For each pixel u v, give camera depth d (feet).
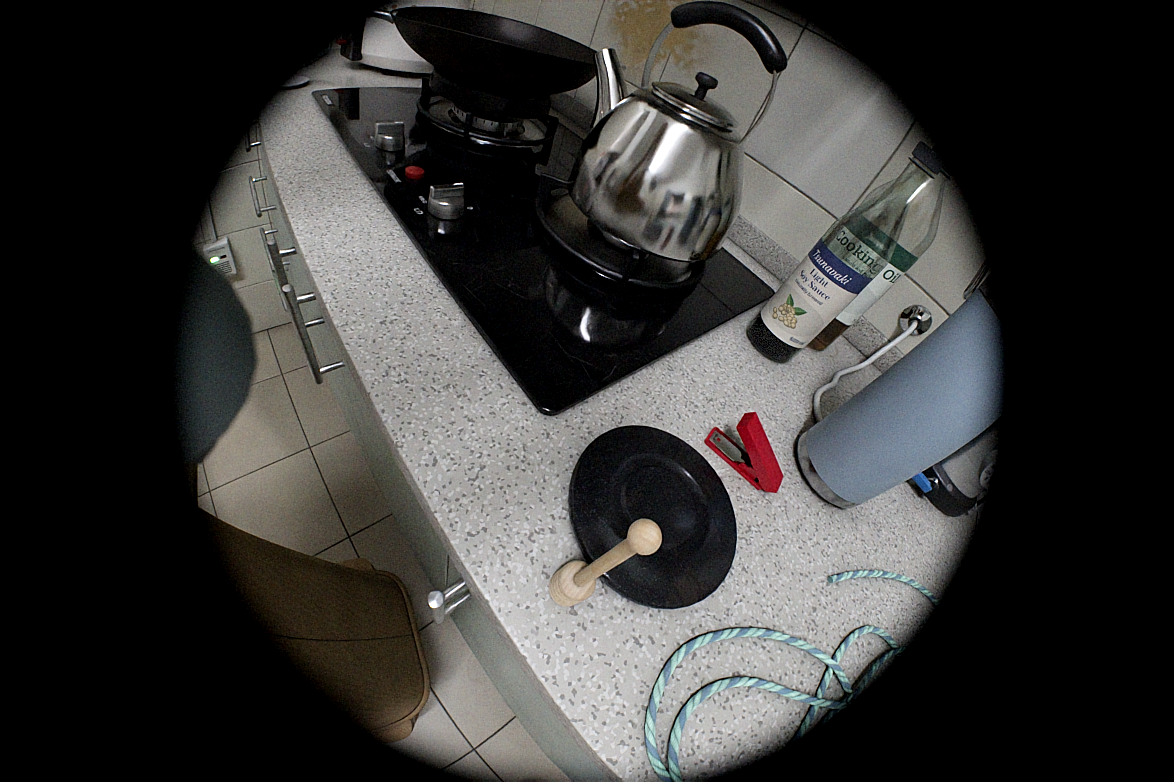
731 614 0.728
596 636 0.631
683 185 1.066
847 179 1.506
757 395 1.209
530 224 1.365
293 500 2.935
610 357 1.055
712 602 0.734
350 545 2.897
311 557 1.253
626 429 0.897
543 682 0.561
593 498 0.755
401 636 1.904
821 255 1.104
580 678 0.580
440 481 0.717
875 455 0.840
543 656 0.586
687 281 1.372
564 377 0.953
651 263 1.454
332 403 3.596
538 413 0.890
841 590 0.841
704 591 0.706
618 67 1.190
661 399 1.053
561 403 0.898
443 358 0.900
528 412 0.882
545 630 0.613
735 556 0.817
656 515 0.768
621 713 0.561
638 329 1.178
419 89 1.982
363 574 1.723
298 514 2.885
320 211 1.089
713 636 0.673
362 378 0.795
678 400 1.073
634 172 1.072
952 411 0.682
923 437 0.745
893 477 0.839
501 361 0.938
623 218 1.149
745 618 0.731
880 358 1.629
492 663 1.707
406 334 0.908
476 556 0.654
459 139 1.664
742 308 1.489
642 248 1.194
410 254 1.094
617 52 2.069
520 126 1.908
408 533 2.324
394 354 0.861
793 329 1.245
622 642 0.637
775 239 1.850
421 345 0.902
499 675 1.723
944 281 1.355
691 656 0.653
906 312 1.503
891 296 1.543
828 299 1.131
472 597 1.205
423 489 0.696
